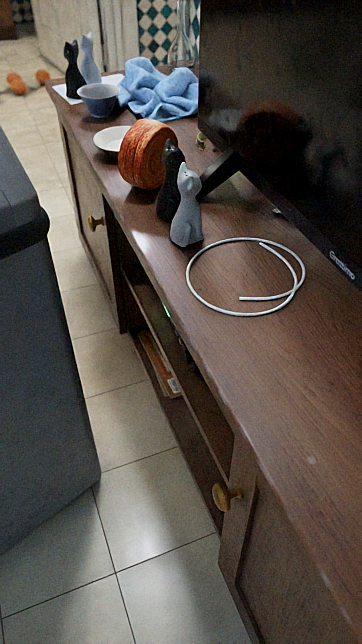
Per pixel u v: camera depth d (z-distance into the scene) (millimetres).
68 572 886
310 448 475
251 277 660
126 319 1193
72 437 850
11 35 3221
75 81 1080
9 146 547
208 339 578
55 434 812
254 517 599
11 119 2310
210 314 609
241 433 490
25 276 599
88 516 959
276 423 495
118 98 1042
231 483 626
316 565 400
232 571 748
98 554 908
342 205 546
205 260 686
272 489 449
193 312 611
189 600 853
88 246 1394
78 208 1384
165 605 848
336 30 483
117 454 1055
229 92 723
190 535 933
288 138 611
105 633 818
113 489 999
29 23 3504
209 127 823
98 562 898
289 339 578
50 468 854
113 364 1235
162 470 1028
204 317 605
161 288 646
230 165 774
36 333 662
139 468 1032
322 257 691
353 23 460
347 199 535
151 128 762
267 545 580
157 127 763
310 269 672
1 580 876
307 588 494
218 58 728
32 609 843
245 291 640
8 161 539
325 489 445
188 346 590
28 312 633
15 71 2784
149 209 781
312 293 637
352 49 470
